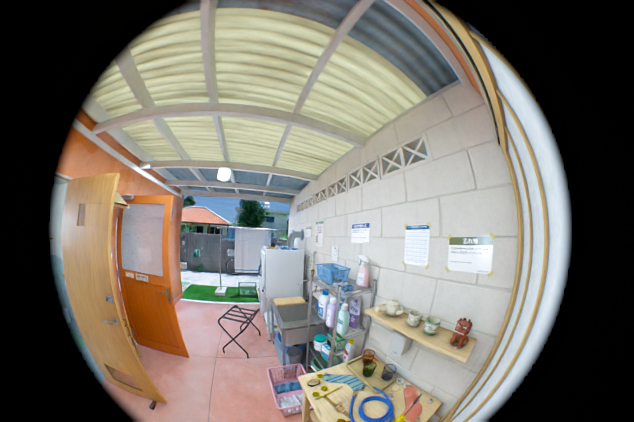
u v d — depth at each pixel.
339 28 0.228
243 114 0.715
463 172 0.405
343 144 1.260
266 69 0.505
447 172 0.483
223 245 5.158
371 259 0.971
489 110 0.128
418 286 0.612
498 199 0.265
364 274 0.914
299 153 1.497
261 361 1.302
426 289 0.565
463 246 0.418
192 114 0.594
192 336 1.380
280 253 1.877
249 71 0.498
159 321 0.906
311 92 0.701
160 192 1.649
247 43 0.306
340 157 1.484
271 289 1.811
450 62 0.168
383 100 0.663
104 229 0.315
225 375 0.937
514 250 0.198
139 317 0.789
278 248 2.087
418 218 0.655
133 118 0.360
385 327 0.753
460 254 0.428
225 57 0.361
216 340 1.485
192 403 0.428
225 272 5.126
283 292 1.869
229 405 0.577
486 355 0.171
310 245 2.032
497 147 0.222
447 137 0.443
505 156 0.179
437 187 0.544
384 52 0.322
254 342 1.656
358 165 1.145
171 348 0.899
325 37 0.305
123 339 0.277
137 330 0.734
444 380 0.282
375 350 0.772
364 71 0.483
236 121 0.953
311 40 0.324
